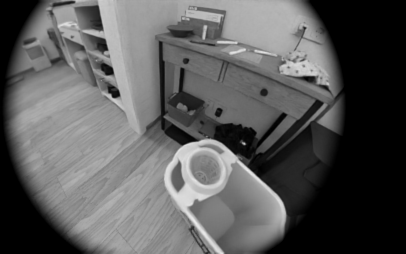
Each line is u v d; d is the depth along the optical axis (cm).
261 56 49.4
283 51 53.7
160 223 66.5
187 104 108.7
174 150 103.3
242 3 53.9
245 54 48.9
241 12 56.4
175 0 71.0
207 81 92.3
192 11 66.3
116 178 84.1
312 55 46.2
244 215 59.6
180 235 62.3
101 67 120.1
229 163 53.1
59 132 107.4
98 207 69.5
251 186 51.7
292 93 38.9
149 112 107.0
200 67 58.2
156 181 84.8
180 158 54.1
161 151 102.0
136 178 85.4
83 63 139.6
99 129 113.8
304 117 39.5
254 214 52.7
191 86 104.7
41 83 166.2
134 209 71.1
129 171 88.6
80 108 132.1
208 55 52.7
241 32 61.7
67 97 144.7
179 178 69.9
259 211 50.1
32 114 120.5
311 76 34.7
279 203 41.1
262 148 90.0
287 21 46.4
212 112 104.8
